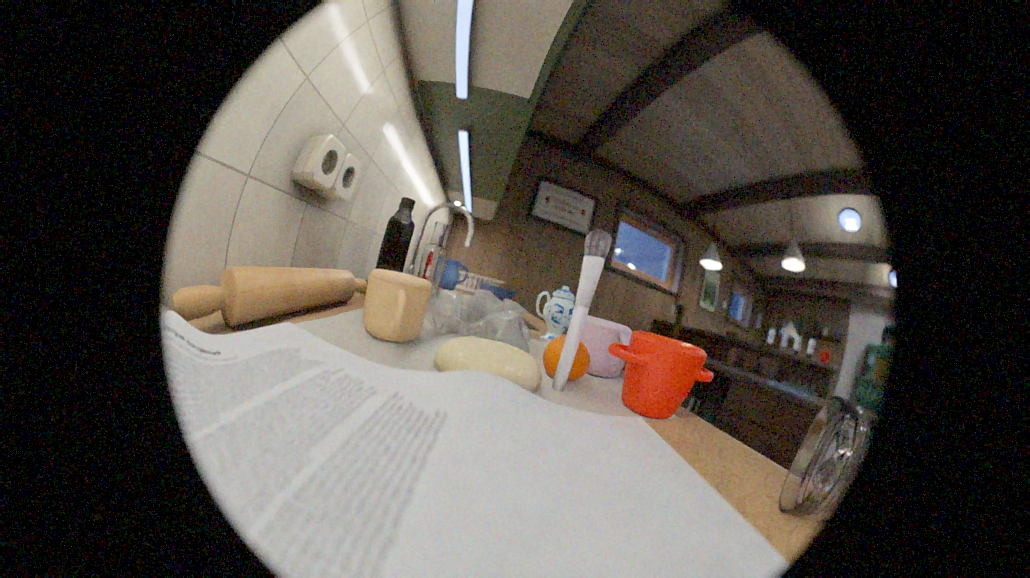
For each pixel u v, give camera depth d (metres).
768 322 2.942
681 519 0.063
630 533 0.060
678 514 0.067
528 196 1.829
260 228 0.138
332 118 0.180
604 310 2.101
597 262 0.224
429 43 0.210
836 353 1.133
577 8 0.119
